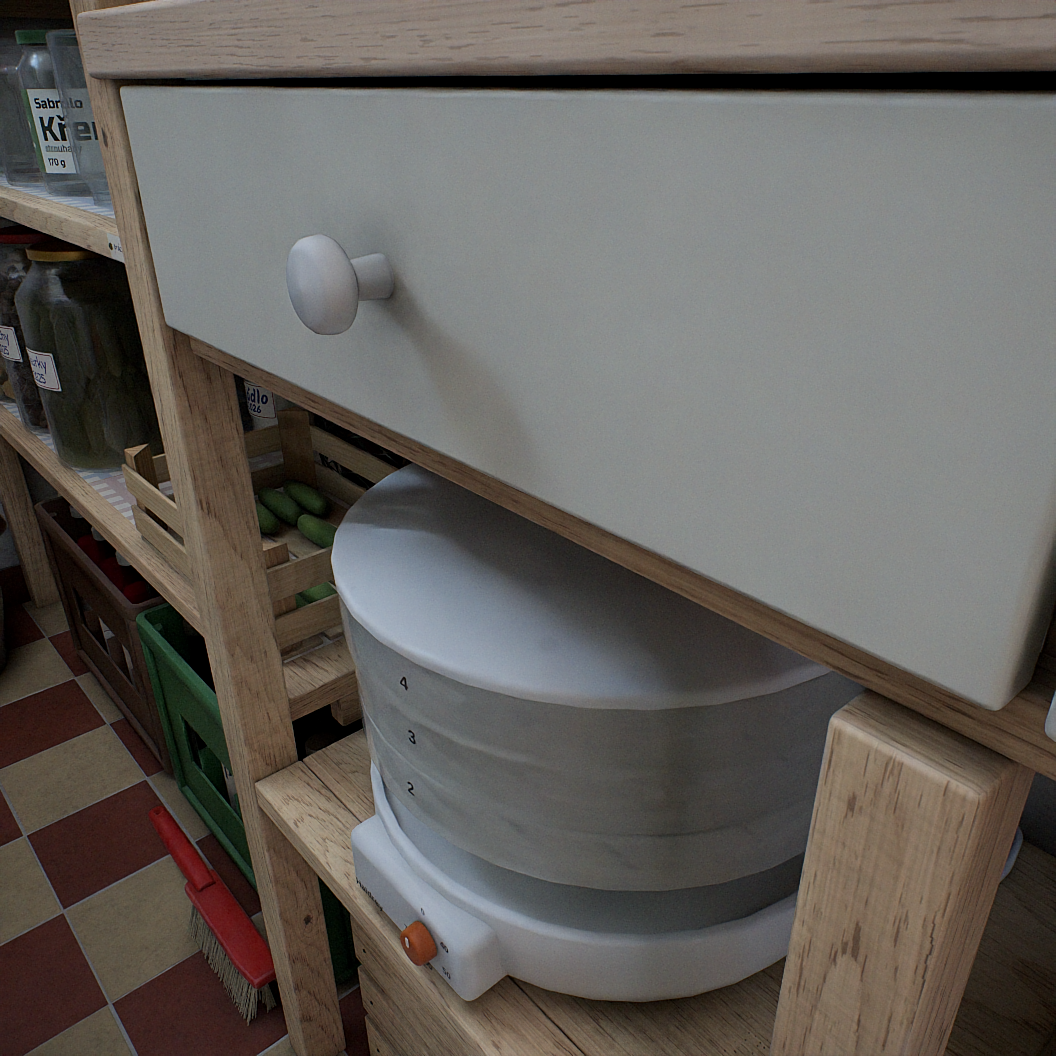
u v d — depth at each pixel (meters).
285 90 0.329
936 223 0.169
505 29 0.232
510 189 0.254
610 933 0.468
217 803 1.047
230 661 0.621
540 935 0.471
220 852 1.076
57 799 1.158
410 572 0.472
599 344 0.246
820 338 0.195
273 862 0.713
